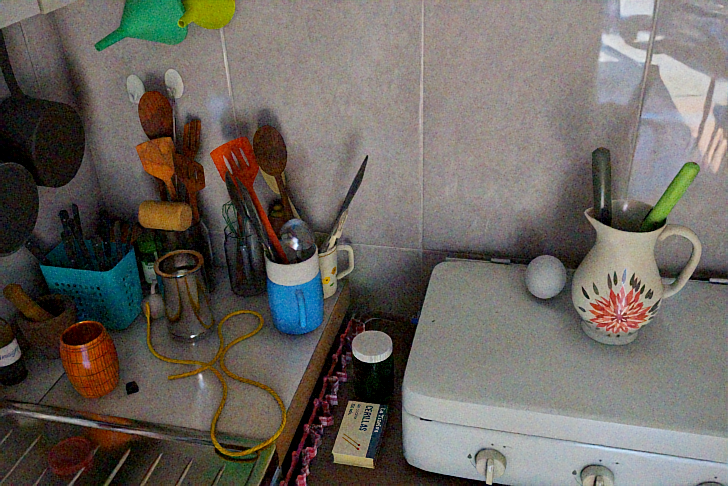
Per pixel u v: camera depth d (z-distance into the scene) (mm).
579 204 1146
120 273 1186
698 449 864
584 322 1012
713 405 887
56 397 1088
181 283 1122
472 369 962
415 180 1194
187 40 1156
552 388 924
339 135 1183
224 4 1082
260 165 1154
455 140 1138
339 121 1169
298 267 1125
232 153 1251
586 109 1063
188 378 1114
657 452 882
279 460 1013
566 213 1160
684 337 1002
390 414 1116
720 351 973
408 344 1262
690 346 985
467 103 1101
